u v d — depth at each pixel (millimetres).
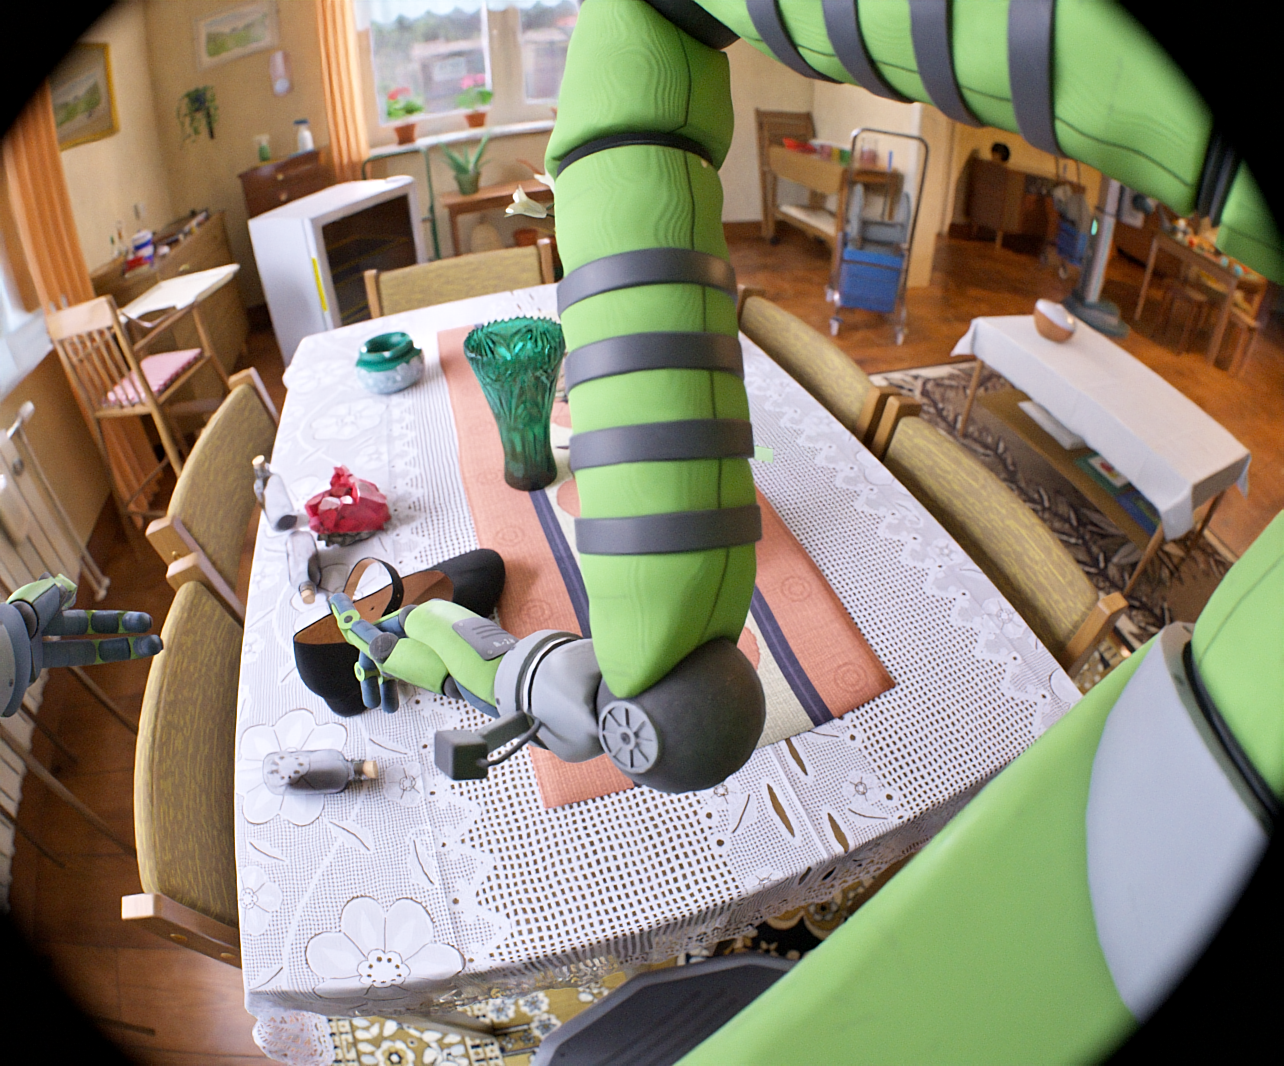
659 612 251
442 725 540
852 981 124
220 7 2077
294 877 420
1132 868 115
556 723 289
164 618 1615
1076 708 182
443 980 375
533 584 664
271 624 630
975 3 122
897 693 545
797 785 485
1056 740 170
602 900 421
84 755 1224
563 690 292
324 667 496
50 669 1328
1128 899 111
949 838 154
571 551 699
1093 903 123
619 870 439
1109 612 554
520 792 491
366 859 439
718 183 263
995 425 2233
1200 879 90
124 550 1855
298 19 2328
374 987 360
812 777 489
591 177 247
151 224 2440
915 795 464
